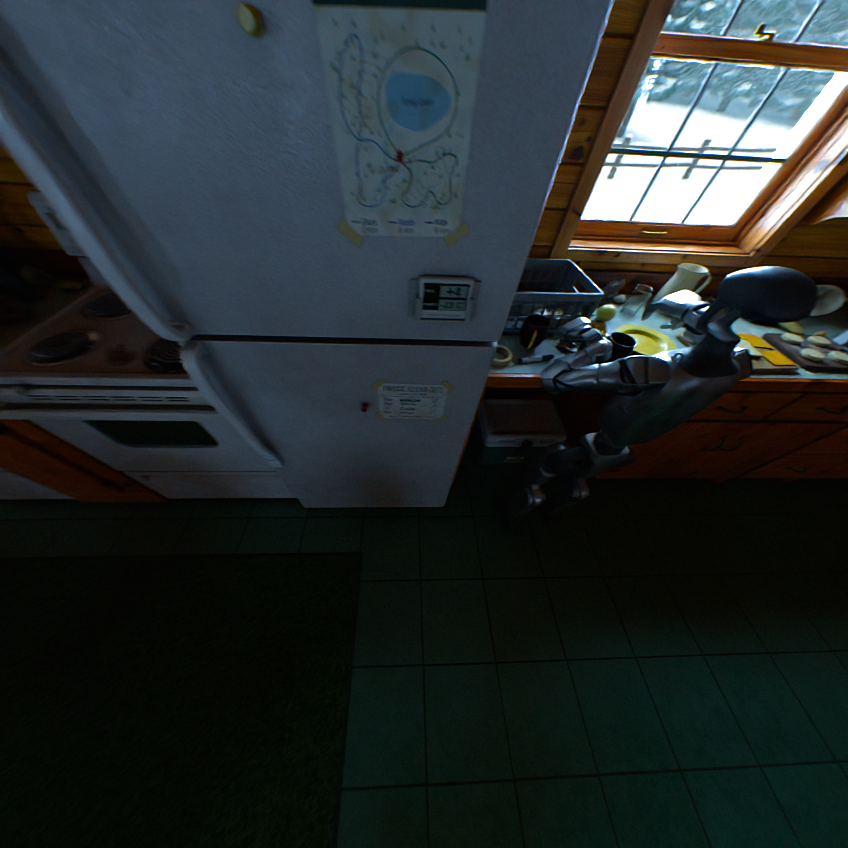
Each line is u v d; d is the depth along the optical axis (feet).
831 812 3.088
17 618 3.819
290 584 4.212
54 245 3.681
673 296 2.620
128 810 2.885
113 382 2.680
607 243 3.955
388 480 3.895
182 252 1.541
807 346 3.521
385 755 3.206
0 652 3.597
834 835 2.992
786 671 3.837
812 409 3.652
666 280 4.180
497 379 3.019
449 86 1.091
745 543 4.922
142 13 0.951
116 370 2.744
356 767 3.141
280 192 1.343
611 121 2.851
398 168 1.279
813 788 3.191
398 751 3.230
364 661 3.711
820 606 4.354
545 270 3.767
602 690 3.634
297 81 1.075
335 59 1.035
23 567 4.199
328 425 2.842
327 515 4.909
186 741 3.195
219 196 1.350
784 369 3.223
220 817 2.882
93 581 4.126
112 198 1.346
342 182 1.317
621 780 3.166
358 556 4.497
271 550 4.514
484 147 1.234
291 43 1.006
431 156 1.249
